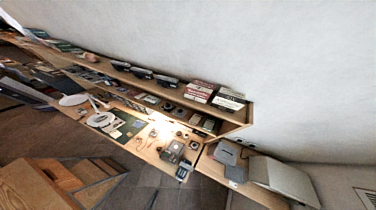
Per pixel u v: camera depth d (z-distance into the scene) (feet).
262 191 2.286
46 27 2.430
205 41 1.137
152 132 2.997
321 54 0.831
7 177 1.695
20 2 2.050
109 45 1.949
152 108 2.424
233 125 1.579
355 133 1.264
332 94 1.029
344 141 1.433
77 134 5.075
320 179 2.001
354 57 0.770
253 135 2.401
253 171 2.422
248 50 1.029
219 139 3.217
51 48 2.353
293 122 1.549
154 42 1.444
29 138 4.643
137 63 2.037
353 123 1.175
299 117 1.428
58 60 3.087
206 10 0.916
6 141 4.429
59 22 2.036
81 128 5.353
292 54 0.909
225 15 0.888
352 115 1.109
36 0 1.792
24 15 2.413
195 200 3.730
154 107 2.461
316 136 1.581
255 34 0.906
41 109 5.477
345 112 1.115
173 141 2.796
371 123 1.093
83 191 2.640
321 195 1.865
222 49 1.129
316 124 1.402
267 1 0.731
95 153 4.514
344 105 1.063
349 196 1.603
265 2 0.738
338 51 0.779
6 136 4.584
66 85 3.689
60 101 3.527
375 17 0.609
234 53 1.109
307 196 1.833
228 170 2.530
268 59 1.019
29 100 4.883
